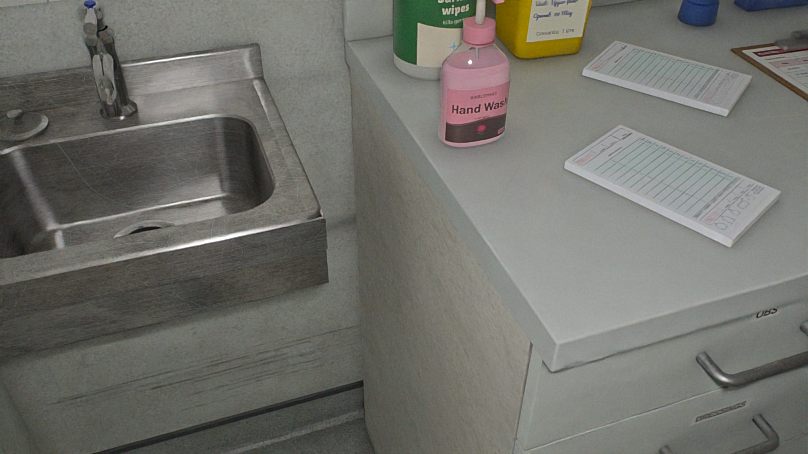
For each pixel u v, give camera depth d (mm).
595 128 823
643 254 649
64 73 925
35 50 910
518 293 616
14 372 1204
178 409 1393
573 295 607
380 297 1149
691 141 803
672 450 803
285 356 1406
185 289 765
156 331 1256
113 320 757
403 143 847
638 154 762
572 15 932
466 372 805
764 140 805
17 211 897
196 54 970
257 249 763
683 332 618
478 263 698
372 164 1019
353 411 1584
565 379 638
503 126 792
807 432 908
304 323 1369
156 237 738
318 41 1033
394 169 915
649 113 852
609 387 673
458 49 892
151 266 730
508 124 829
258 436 1526
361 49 985
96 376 1271
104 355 1248
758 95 889
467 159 770
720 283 620
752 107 865
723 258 646
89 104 956
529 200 713
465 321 772
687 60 942
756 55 969
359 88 1000
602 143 779
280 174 830
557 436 695
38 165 894
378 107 919
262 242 760
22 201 901
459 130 770
